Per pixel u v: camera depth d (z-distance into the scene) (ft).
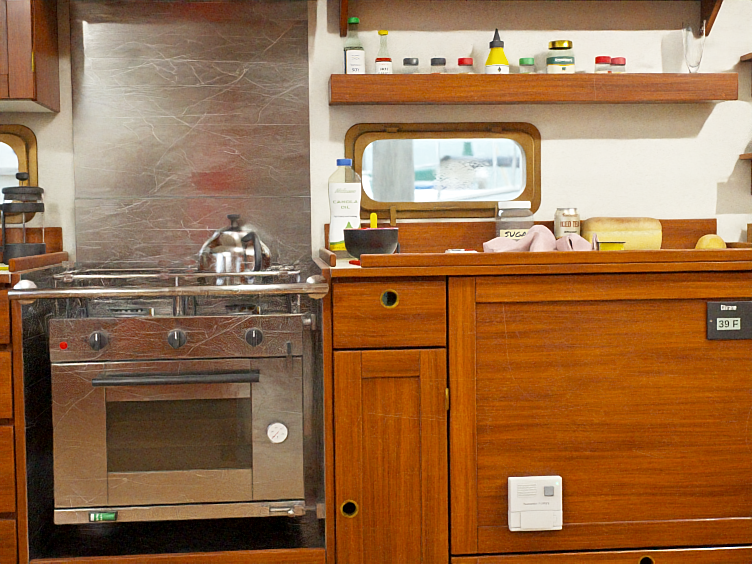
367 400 7.469
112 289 7.092
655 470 7.681
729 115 9.678
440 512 7.531
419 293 7.439
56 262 8.723
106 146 9.207
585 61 9.540
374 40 9.370
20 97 8.222
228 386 7.588
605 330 7.597
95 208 9.193
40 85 8.413
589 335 7.589
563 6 9.498
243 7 9.246
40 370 7.772
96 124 9.190
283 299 8.757
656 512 7.698
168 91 9.228
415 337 7.452
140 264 9.250
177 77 9.228
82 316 8.390
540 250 8.275
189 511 7.610
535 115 9.526
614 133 9.596
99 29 9.152
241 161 9.312
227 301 8.718
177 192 9.278
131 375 7.526
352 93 8.937
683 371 7.661
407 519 7.537
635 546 7.673
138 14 9.173
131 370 7.525
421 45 9.407
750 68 9.673
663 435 7.673
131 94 9.202
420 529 7.549
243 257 8.034
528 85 9.061
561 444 7.612
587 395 7.610
